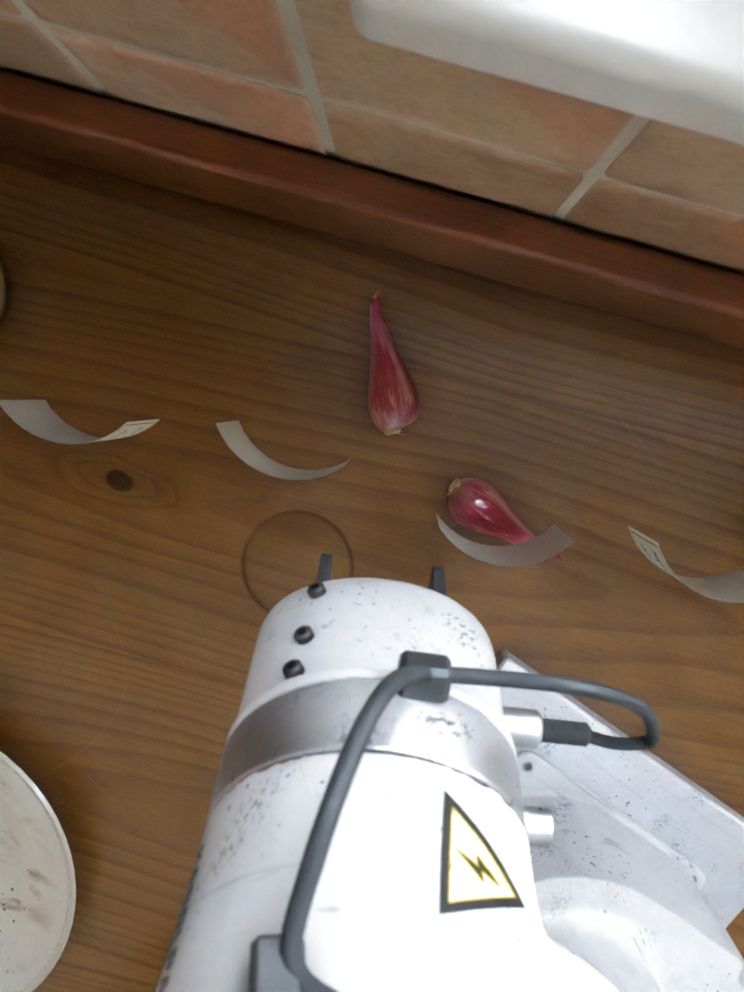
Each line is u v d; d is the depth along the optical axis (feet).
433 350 1.281
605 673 1.351
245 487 1.328
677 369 1.269
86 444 1.328
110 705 1.398
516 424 1.294
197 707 1.392
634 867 1.157
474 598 1.341
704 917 1.154
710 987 1.103
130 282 1.285
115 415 1.319
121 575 1.361
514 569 1.330
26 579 1.369
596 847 1.167
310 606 0.700
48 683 1.397
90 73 0.958
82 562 1.360
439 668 0.543
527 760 1.305
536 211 1.011
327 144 0.986
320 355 1.290
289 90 0.828
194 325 1.291
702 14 0.437
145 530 1.347
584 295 1.167
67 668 1.391
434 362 1.284
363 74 0.722
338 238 1.261
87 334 1.300
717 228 0.878
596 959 1.018
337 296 1.274
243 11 0.657
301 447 1.314
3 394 1.321
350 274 1.268
